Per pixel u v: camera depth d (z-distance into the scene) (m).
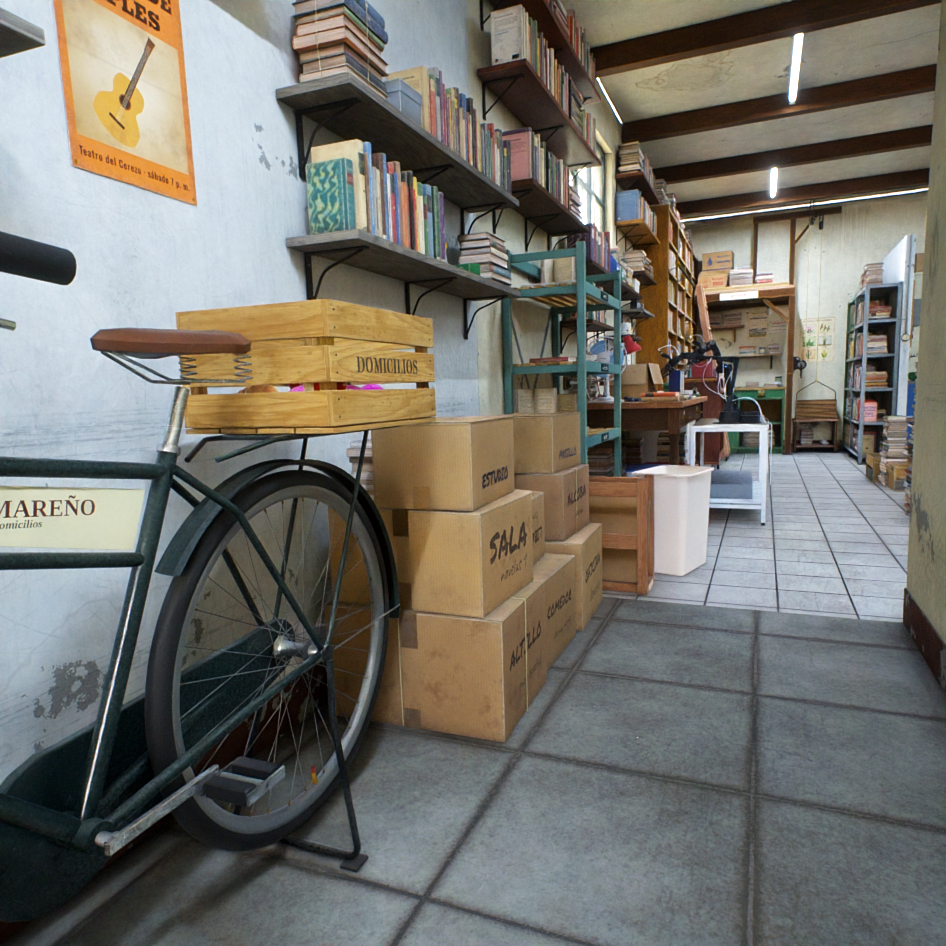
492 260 2.815
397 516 1.887
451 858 1.394
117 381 1.413
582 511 2.902
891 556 3.672
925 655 2.303
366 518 1.637
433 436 1.822
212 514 1.191
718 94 5.622
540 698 2.097
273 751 1.836
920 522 2.435
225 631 1.711
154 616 1.511
